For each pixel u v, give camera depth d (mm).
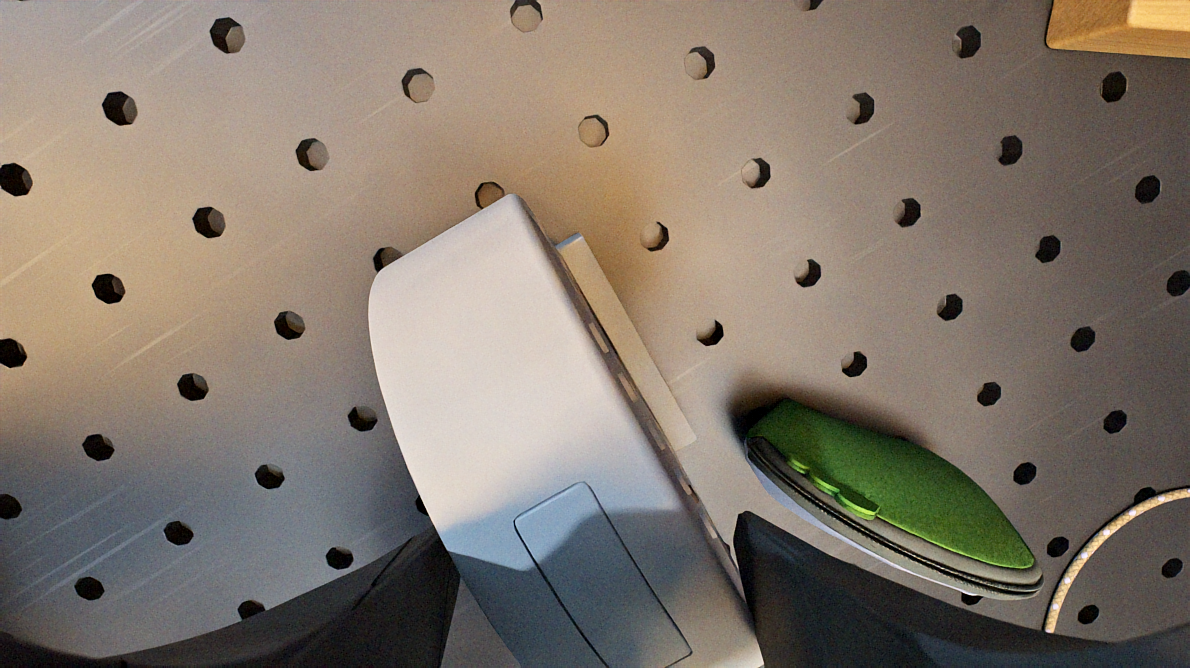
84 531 269
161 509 269
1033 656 50
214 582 280
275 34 228
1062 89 257
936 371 284
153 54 226
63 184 234
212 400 259
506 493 114
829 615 89
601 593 115
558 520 113
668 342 270
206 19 225
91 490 265
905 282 272
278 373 259
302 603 84
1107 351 289
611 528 114
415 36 232
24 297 243
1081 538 314
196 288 248
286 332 261
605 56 239
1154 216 275
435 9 230
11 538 267
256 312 252
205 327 252
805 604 98
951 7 246
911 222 269
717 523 294
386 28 231
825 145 255
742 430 283
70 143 231
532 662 118
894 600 81
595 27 236
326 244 248
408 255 162
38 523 266
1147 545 319
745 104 248
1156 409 299
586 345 118
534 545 114
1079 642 61
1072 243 275
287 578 283
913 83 252
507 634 116
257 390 260
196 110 232
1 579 271
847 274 269
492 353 121
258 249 246
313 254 248
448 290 134
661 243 267
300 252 248
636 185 252
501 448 116
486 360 121
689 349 272
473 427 117
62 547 270
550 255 167
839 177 259
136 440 261
